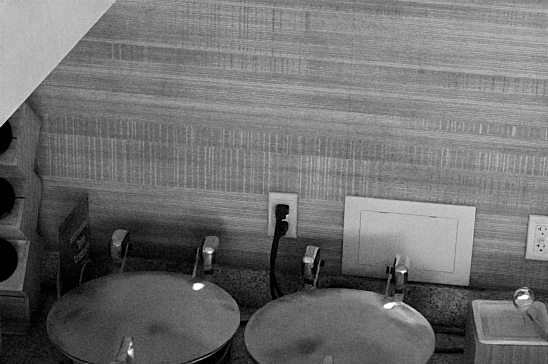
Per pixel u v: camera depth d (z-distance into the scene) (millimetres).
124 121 3220
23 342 3146
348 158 3214
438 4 3066
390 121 3174
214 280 3331
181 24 3125
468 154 3190
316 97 3165
